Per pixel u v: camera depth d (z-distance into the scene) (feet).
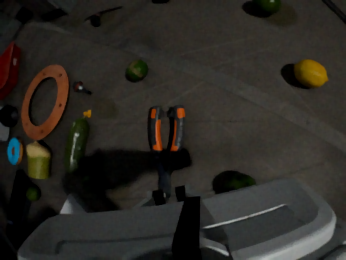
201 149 1.184
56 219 0.391
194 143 1.204
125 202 1.267
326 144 0.955
